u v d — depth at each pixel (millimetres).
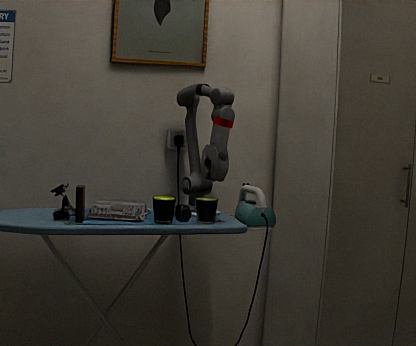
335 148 2276
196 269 2767
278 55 2760
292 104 2631
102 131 2575
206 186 2510
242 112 2742
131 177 2634
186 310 2633
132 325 2711
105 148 2587
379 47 2284
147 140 2635
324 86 2355
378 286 2408
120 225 2207
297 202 2572
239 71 2716
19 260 2534
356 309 2391
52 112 2506
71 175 2559
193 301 2781
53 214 2215
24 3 2416
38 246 2551
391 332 2459
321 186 2372
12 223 2118
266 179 2812
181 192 2705
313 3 2436
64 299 2609
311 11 2454
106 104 2567
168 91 2636
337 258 2335
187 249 2743
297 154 2580
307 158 2491
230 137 2740
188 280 2762
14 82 2445
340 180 2298
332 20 2287
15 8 2408
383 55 2293
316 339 2369
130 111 2600
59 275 2591
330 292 2345
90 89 2540
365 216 2349
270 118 2784
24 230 2095
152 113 2628
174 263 2734
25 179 2505
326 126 2339
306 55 2503
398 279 2434
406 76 2333
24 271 2545
